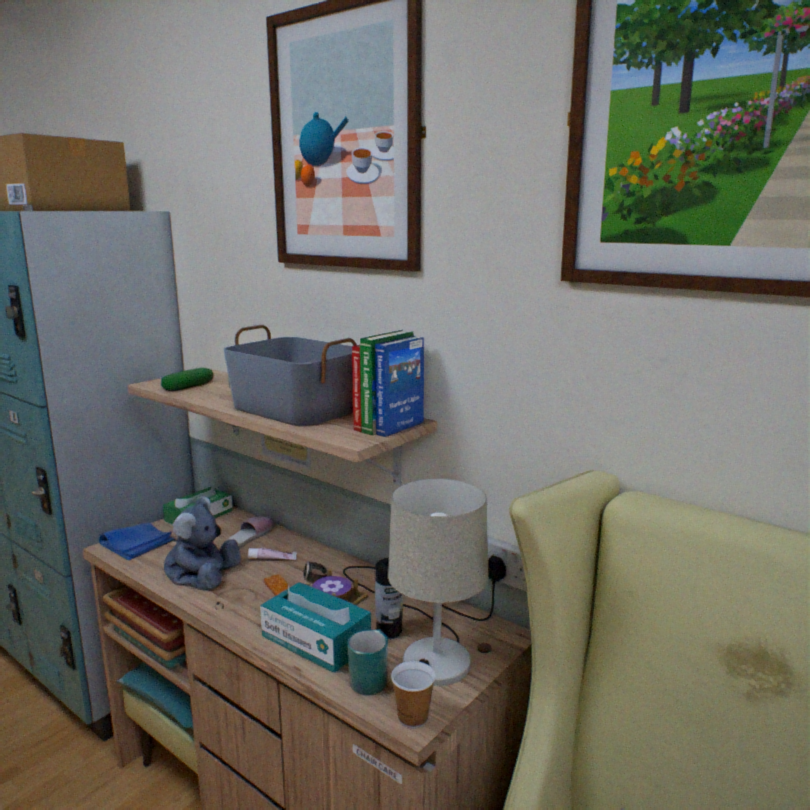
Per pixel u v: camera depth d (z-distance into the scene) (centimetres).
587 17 116.7
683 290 117.9
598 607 123.5
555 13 122.0
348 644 132.6
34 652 231.7
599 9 116.2
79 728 227.2
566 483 123.5
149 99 202.7
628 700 119.4
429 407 159.1
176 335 216.3
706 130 109.7
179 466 225.2
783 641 102.5
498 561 150.7
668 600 113.0
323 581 166.3
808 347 107.7
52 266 183.5
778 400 112.0
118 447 207.1
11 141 183.8
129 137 213.2
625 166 118.8
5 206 192.9
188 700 185.2
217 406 170.1
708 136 109.7
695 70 108.9
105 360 199.4
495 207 137.5
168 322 213.3
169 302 212.5
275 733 154.8
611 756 122.5
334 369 155.1
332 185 162.7
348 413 162.9
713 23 106.0
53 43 229.9
